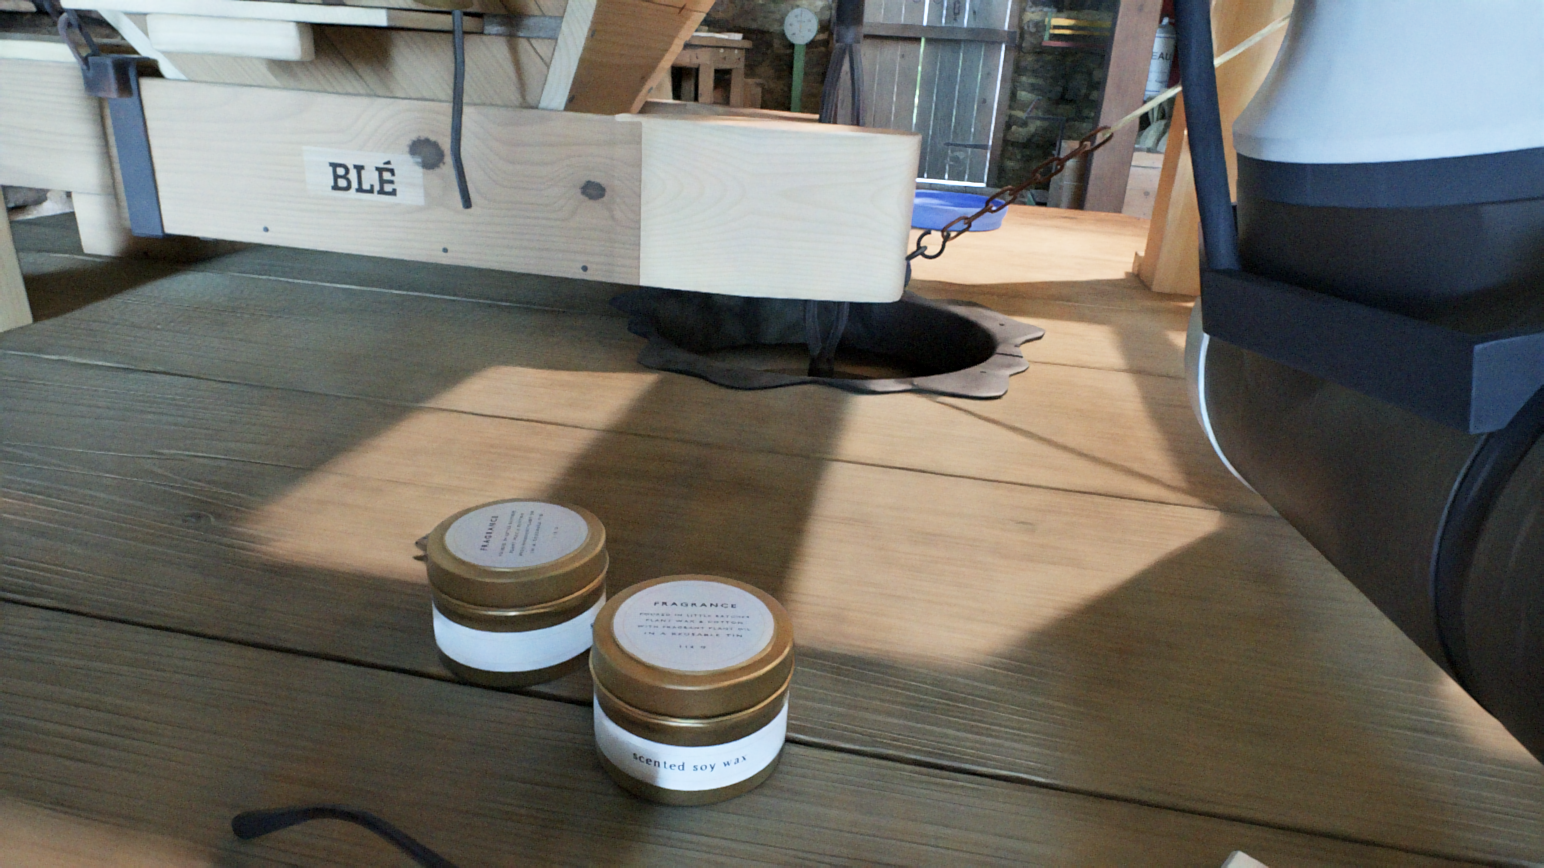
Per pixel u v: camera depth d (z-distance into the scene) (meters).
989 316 0.890
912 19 6.732
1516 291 0.150
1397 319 0.149
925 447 0.588
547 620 0.340
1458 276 0.156
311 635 0.371
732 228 0.715
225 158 0.770
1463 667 0.151
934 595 0.426
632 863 0.276
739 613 0.315
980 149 6.952
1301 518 0.199
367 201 0.760
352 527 0.453
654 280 0.739
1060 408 0.671
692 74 6.623
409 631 0.377
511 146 0.721
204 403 0.588
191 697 0.333
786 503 0.504
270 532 0.444
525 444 0.557
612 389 0.654
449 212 0.750
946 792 0.311
